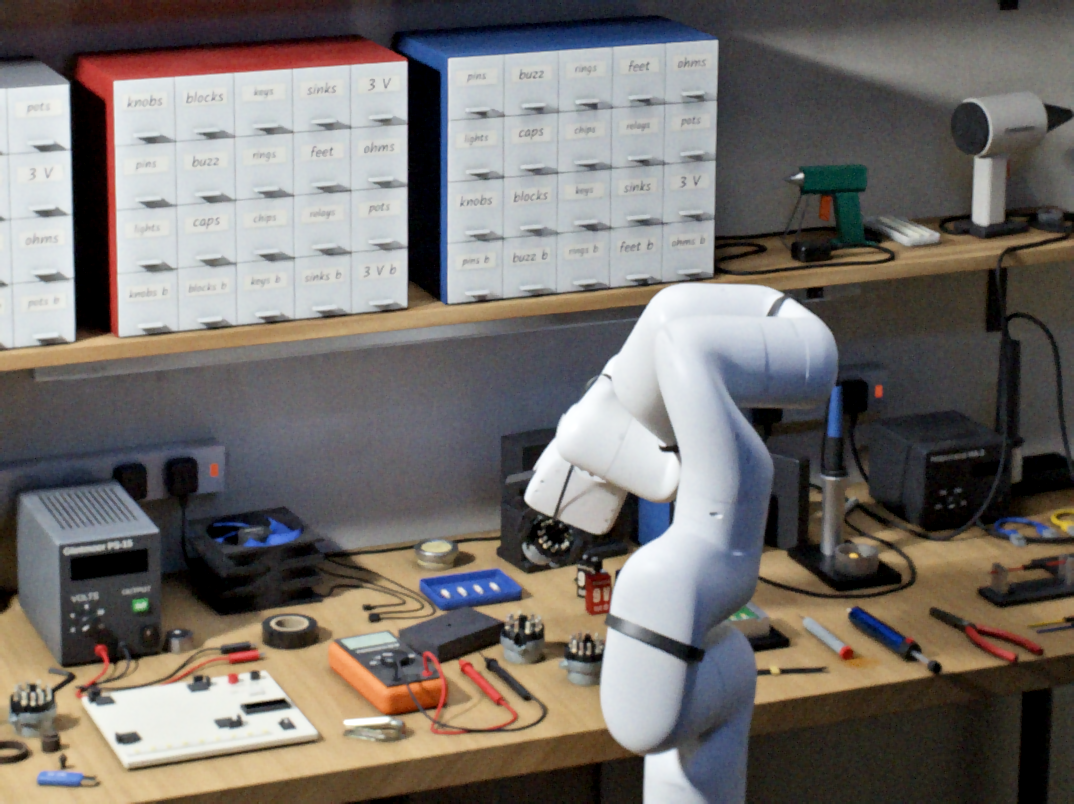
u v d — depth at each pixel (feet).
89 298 11.143
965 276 12.803
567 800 12.564
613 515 10.841
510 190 11.266
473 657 10.858
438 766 10.050
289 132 10.891
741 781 9.383
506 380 12.079
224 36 11.353
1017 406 12.442
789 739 12.922
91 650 10.743
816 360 9.215
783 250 12.107
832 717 10.606
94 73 10.832
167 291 10.832
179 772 9.878
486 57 11.125
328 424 11.823
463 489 12.101
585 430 10.213
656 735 9.052
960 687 10.788
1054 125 12.459
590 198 11.399
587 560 11.417
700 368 9.060
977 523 12.190
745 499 9.089
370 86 10.973
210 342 10.899
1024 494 12.636
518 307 11.338
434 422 11.995
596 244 11.445
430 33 11.531
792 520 11.907
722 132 12.230
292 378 11.728
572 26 11.700
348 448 11.876
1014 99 12.324
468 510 12.128
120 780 9.814
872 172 12.532
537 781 12.492
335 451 11.857
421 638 10.835
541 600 11.414
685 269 11.611
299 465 11.810
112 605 10.740
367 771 9.953
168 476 11.441
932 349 12.812
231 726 10.116
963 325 12.847
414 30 11.592
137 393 11.498
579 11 11.886
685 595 8.933
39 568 10.889
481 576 11.595
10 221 10.575
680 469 10.067
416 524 12.052
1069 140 12.868
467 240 11.240
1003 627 11.179
